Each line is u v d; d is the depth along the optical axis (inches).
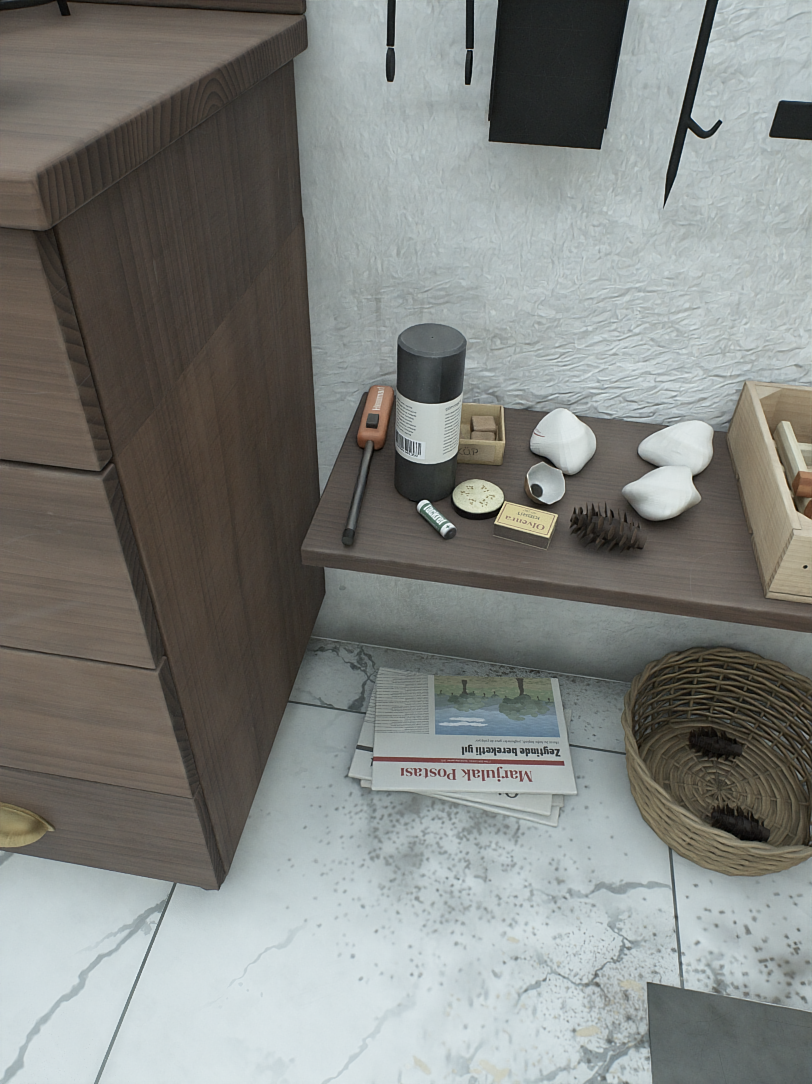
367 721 43.91
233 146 23.93
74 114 16.54
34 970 34.58
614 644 45.65
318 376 37.35
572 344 34.17
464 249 32.29
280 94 27.49
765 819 40.60
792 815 40.81
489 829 40.13
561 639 46.11
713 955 35.79
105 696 24.83
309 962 35.12
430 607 46.24
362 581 45.76
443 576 28.54
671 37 26.49
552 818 40.38
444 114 29.18
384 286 33.90
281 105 27.74
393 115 29.50
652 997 34.32
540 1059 32.52
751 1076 32.19
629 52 26.96
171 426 22.11
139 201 18.70
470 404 34.44
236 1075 31.83
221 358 25.20
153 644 23.03
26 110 16.69
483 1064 32.29
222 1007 33.67
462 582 28.57
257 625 33.16
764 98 27.18
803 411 33.34
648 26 26.40
